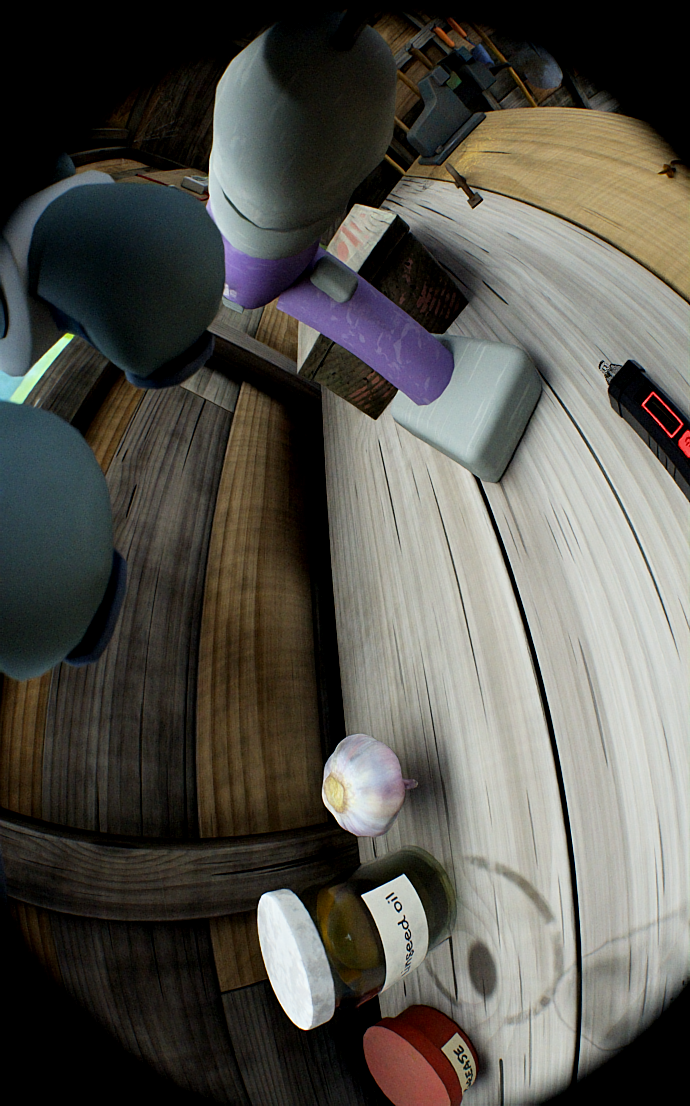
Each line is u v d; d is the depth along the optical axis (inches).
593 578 4.94
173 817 7.11
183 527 11.36
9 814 2.96
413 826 7.23
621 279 4.33
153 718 7.98
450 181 11.41
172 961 4.66
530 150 6.50
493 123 8.56
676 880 2.12
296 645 13.07
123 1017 2.41
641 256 3.72
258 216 2.00
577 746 4.55
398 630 9.28
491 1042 3.11
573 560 5.35
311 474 17.83
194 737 8.68
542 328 6.40
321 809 10.63
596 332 5.07
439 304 8.91
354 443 13.67
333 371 10.41
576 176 4.92
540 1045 2.28
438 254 10.95
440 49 14.54
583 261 5.21
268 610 12.70
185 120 19.35
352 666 10.82
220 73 14.33
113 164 16.05
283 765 10.39
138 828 6.15
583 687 4.73
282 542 14.71
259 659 11.51
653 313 3.75
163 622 9.46
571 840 4.30
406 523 9.85
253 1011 4.98
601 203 4.38
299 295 5.30
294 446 18.24
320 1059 4.82
